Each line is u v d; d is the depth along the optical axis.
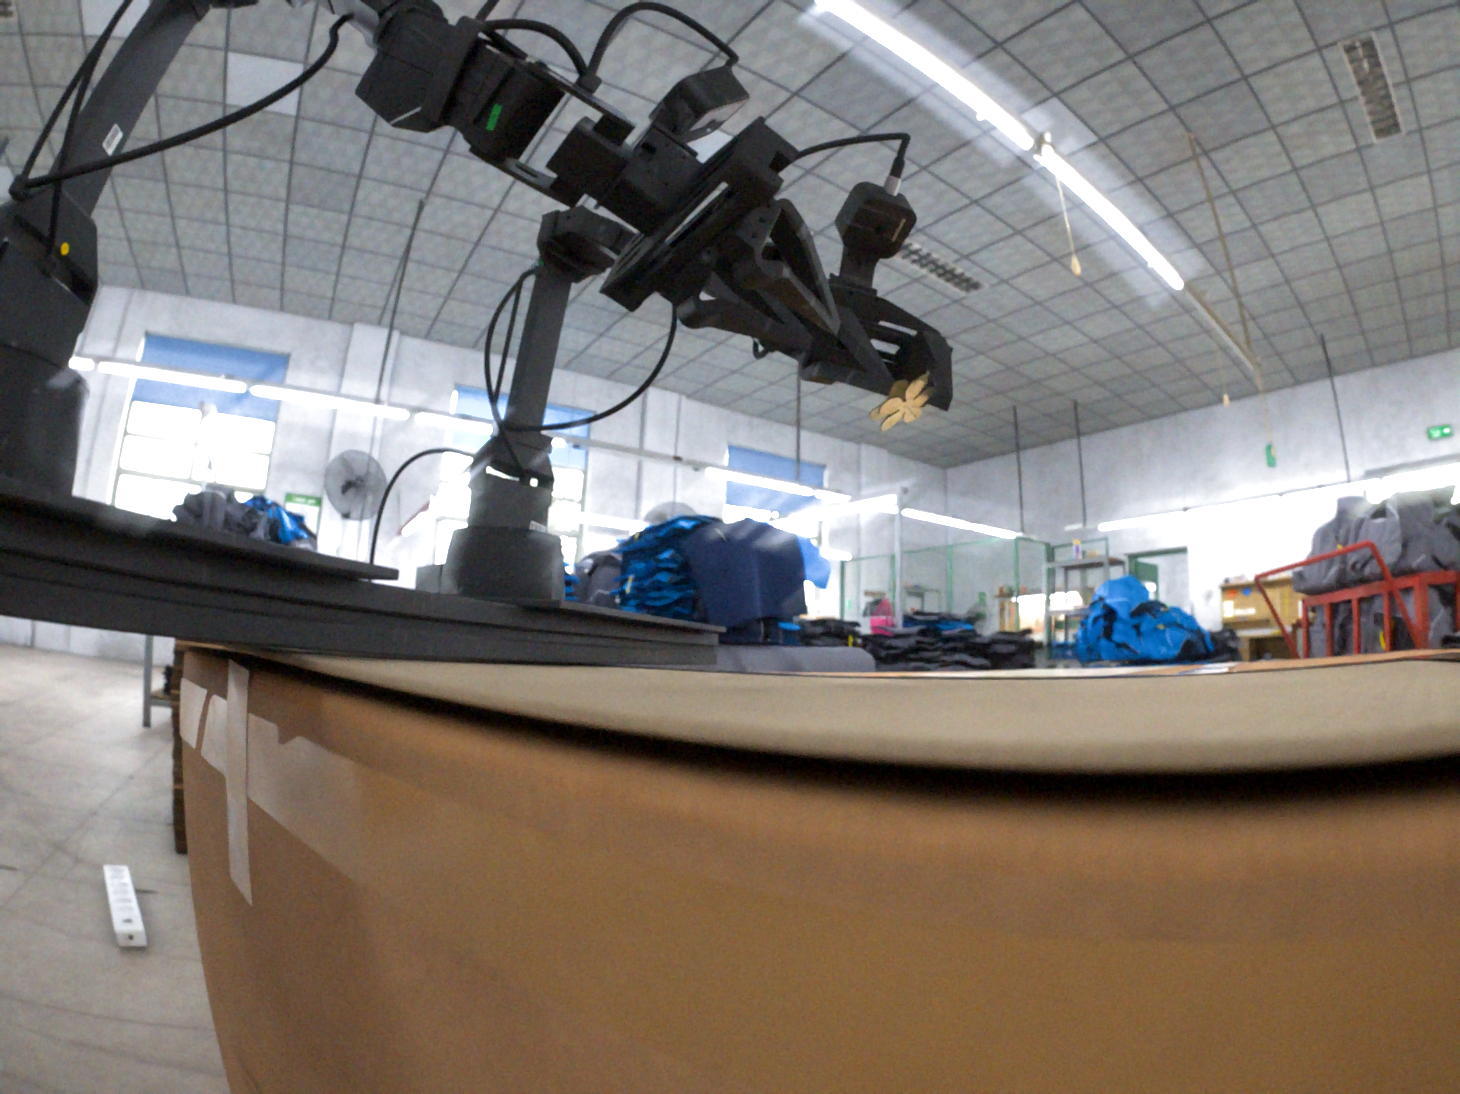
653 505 9.080
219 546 0.240
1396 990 0.057
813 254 0.364
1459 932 0.053
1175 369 7.552
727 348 8.057
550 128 4.317
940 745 0.114
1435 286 4.374
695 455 9.678
